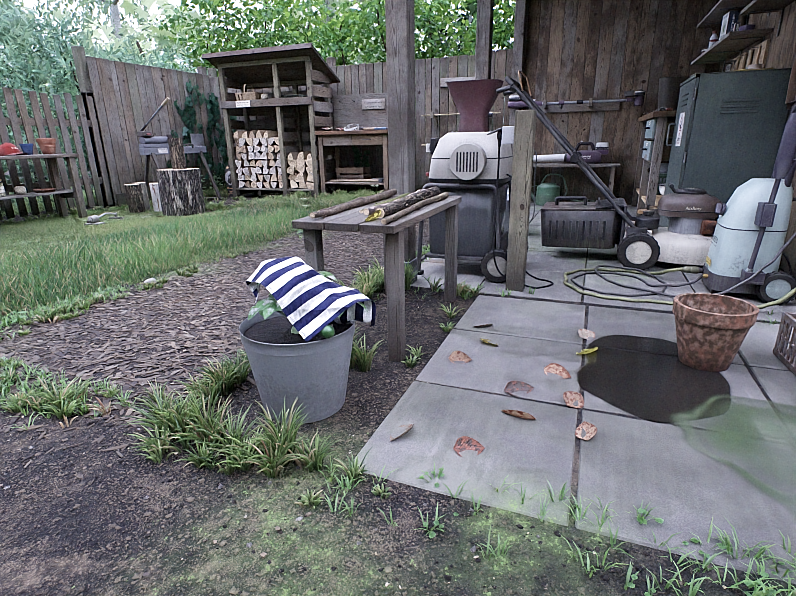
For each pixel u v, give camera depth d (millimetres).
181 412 1209
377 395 1376
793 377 1426
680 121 3117
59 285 2380
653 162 3536
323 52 6200
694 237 2529
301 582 798
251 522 924
